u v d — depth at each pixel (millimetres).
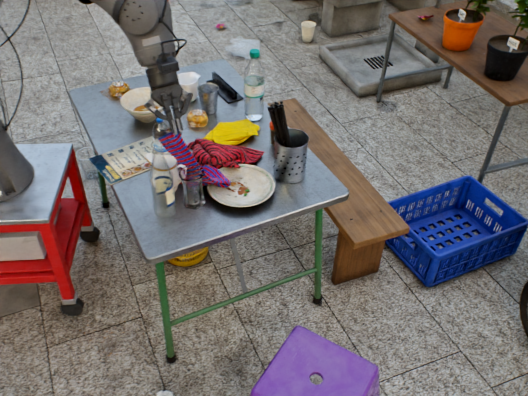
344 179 1954
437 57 3220
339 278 1961
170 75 1382
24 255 1749
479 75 2185
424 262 1941
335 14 3404
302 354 1420
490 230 2161
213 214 1487
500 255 2059
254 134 1743
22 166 1674
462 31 2269
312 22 3419
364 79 3028
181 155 1485
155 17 1297
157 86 1384
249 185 1567
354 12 3442
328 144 2114
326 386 1355
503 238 1987
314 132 2175
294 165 1543
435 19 2576
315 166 1650
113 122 1818
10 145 1634
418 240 1923
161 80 1376
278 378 1369
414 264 2042
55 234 1645
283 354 1417
